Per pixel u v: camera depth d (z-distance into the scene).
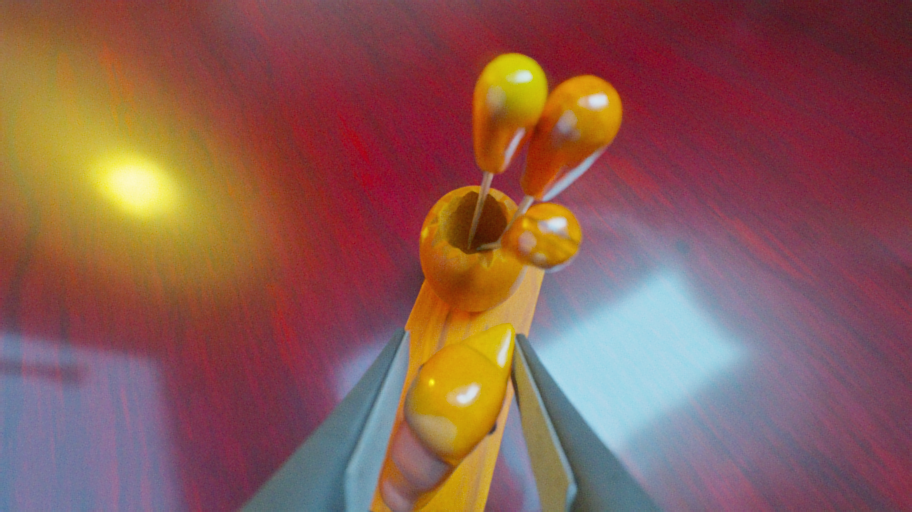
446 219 0.151
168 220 0.233
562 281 0.207
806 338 0.189
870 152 0.243
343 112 0.273
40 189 0.248
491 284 0.137
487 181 0.097
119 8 0.344
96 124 0.275
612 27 0.310
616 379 0.183
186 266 0.218
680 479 0.163
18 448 0.176
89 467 0.171
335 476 0.052
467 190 0.144
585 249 0.216
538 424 0.073
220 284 0.212
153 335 0.199
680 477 0.163
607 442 0.170
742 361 0.185
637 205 0.229
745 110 0.263
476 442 0.088
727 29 0.305
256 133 0.266
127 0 0.350
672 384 0.181
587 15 0.319
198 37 0.320
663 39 0.301
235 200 0.239
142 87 0.292
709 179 0.236
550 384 0.081
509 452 0.169
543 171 0.072
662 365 0.185
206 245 0.224
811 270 0.206
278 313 0.203
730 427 0.172
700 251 0.213
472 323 0.179
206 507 0.163
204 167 0.253
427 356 0.173
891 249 0.210
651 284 0.205
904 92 0.267
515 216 0.110
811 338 0.189
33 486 0.169
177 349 0.196
